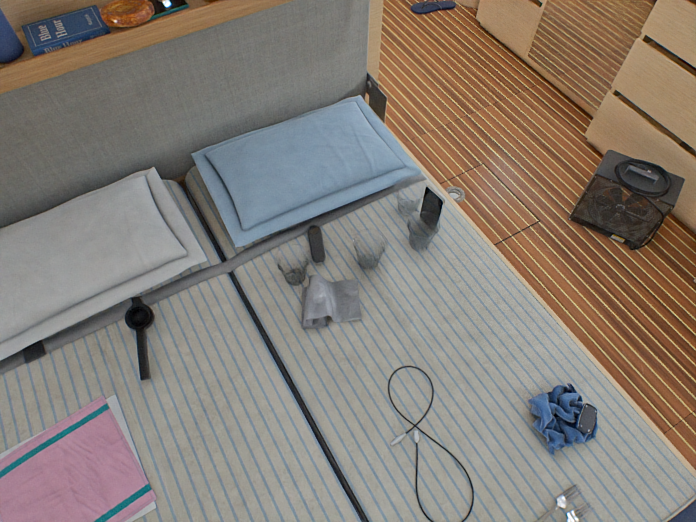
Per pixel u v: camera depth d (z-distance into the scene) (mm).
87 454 1130
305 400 1215
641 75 2014
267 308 1337
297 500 1083
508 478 1107
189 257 1353
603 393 1215
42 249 1277
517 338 1289
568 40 2417
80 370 1240
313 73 1660
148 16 1135
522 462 1125
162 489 1095
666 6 1817
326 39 1585
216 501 1088
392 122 2527
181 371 1237
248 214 1395
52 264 1259
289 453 1138
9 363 1241
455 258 1416
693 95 1869
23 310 1218
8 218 1475
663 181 1928
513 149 2429
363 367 1247
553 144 2448
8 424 1169
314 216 1493
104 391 1212
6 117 1258
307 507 1076
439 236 1457
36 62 1080
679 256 2103
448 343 1287
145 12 1121
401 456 1131
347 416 1181
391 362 1255
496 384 1225
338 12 1533
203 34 1362
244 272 1398
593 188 2022
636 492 1095
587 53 2357
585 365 1255
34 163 1388
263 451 1140
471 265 1404
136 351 1265
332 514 1072
